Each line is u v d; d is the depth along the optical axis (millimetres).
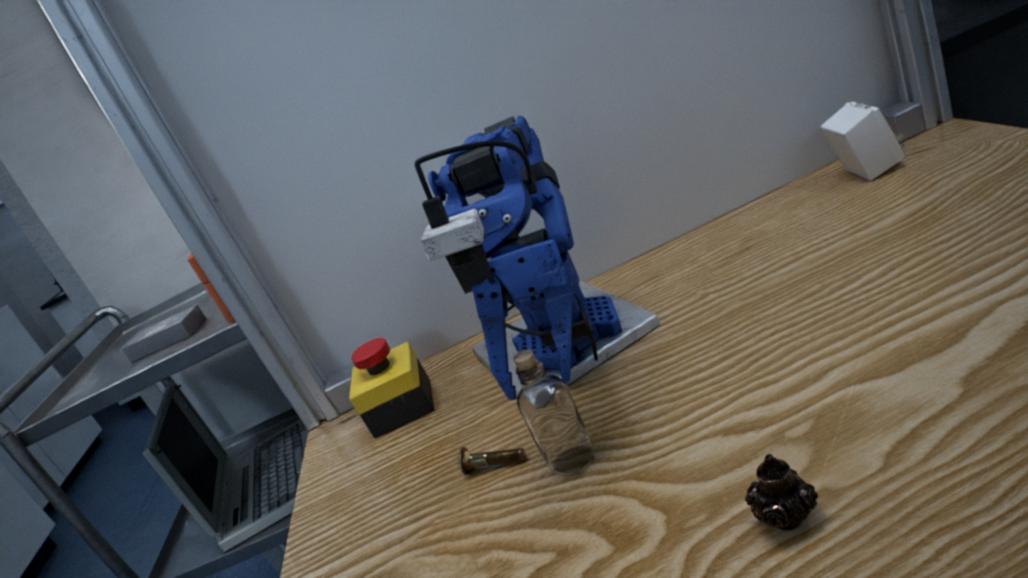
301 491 625
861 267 557
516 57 673
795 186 756
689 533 393
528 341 636
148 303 1420
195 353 934
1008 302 439
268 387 1529
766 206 742
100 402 938
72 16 564
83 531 982
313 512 585
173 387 1269
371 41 645
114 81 589
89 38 573
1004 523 306
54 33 1206
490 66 672
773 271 614
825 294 546
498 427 582
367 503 563
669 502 422
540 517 460
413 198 705
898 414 400
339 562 507
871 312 499
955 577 295
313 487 623
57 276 1367
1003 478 328
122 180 1323
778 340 520
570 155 717
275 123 656
